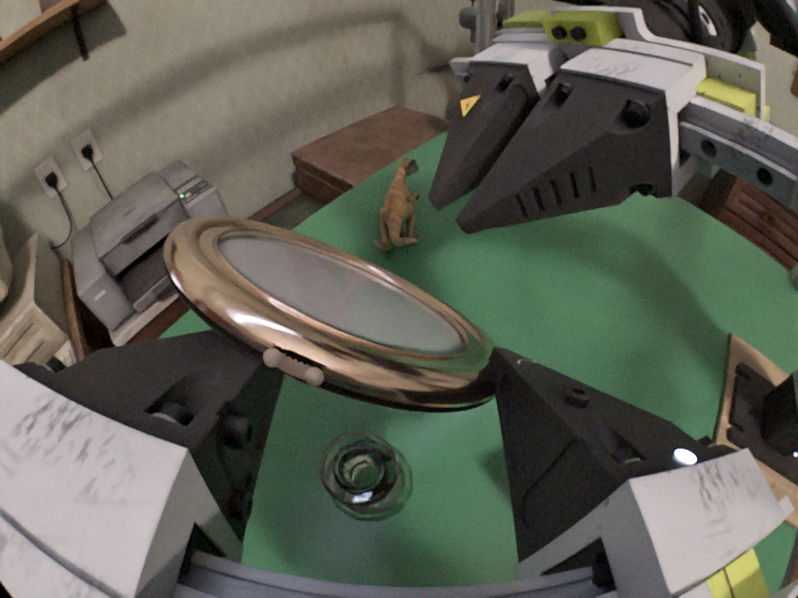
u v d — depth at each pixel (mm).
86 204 726
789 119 786
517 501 66
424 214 554
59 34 386
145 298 649
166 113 812
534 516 59
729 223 1079
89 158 656
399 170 480
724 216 1079
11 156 440
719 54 57
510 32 141
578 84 87
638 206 566
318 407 355
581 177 90
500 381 93
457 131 128
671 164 79
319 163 1018
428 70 1617
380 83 1445
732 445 260
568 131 87
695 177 1444
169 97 790
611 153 81
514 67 113
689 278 445
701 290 427
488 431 330
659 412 318
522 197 99
